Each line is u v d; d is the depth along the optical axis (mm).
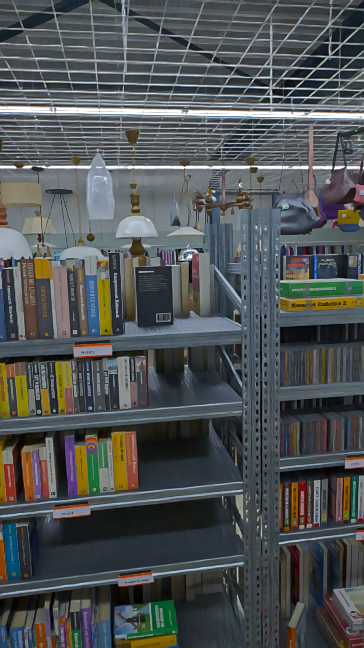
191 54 5084
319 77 5179
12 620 1595
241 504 3368
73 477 1515
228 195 10887
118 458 1534
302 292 1589
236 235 10912
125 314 1855
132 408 1514
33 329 1432
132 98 6418
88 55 5156
